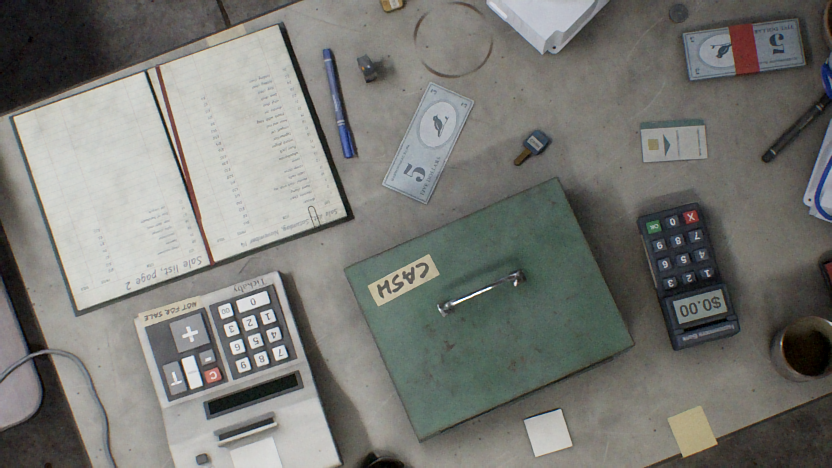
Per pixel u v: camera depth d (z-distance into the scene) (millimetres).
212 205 2466
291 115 2484
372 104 2500
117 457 2431
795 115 2491
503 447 2427
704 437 2425
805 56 2503
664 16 2514
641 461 2422
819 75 2499
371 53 2511
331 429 2405
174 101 2489
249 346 2417
